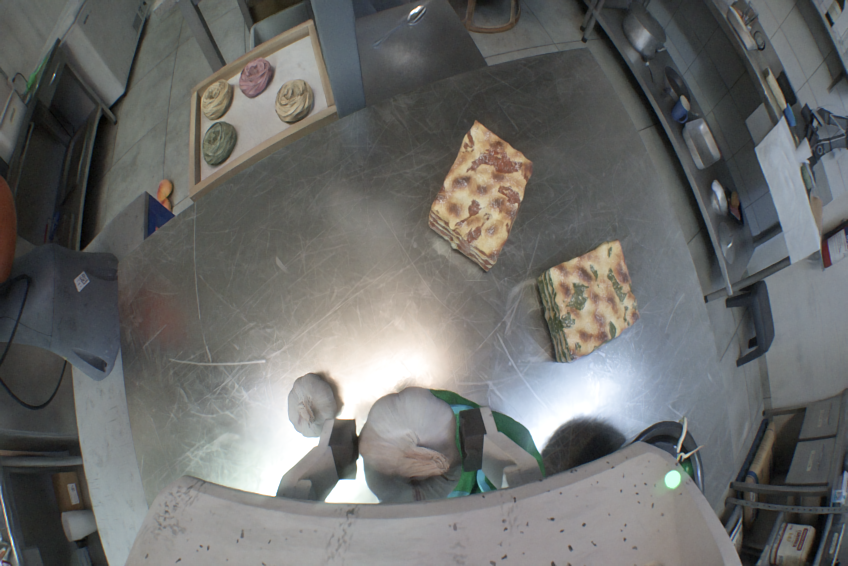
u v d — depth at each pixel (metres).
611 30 1.353
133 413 0.263
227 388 0.282
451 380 0.293
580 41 1.614
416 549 0.066
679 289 0.320
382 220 0.331
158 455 0.254
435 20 0.767
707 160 1.165
